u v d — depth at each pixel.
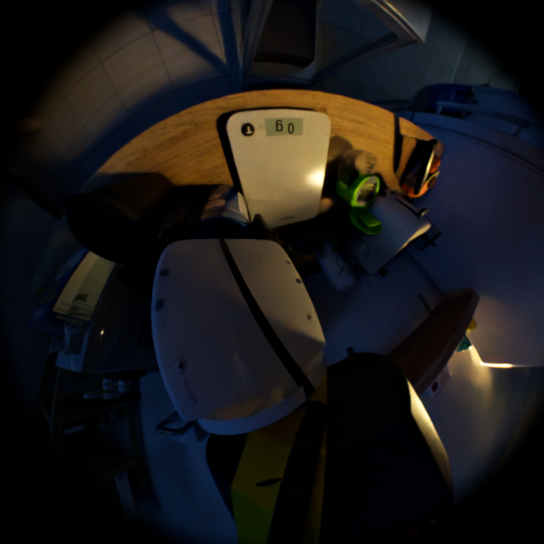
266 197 0.198
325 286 0.496
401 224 0.196
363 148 0.160
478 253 0.156
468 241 0.186
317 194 0.223
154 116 0.235
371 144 0.152
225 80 0.237
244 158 0.131
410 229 0.182
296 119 0.100
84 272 0.070
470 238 0.177
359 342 0.350
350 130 0.128
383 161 0.188
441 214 0.267
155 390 0.260
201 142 0.100
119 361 0.116
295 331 0.052
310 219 0.303
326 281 0.509
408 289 0.415
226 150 0.123
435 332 0.206
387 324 0.360
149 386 0.265
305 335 0.053
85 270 0.072
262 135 0.111
